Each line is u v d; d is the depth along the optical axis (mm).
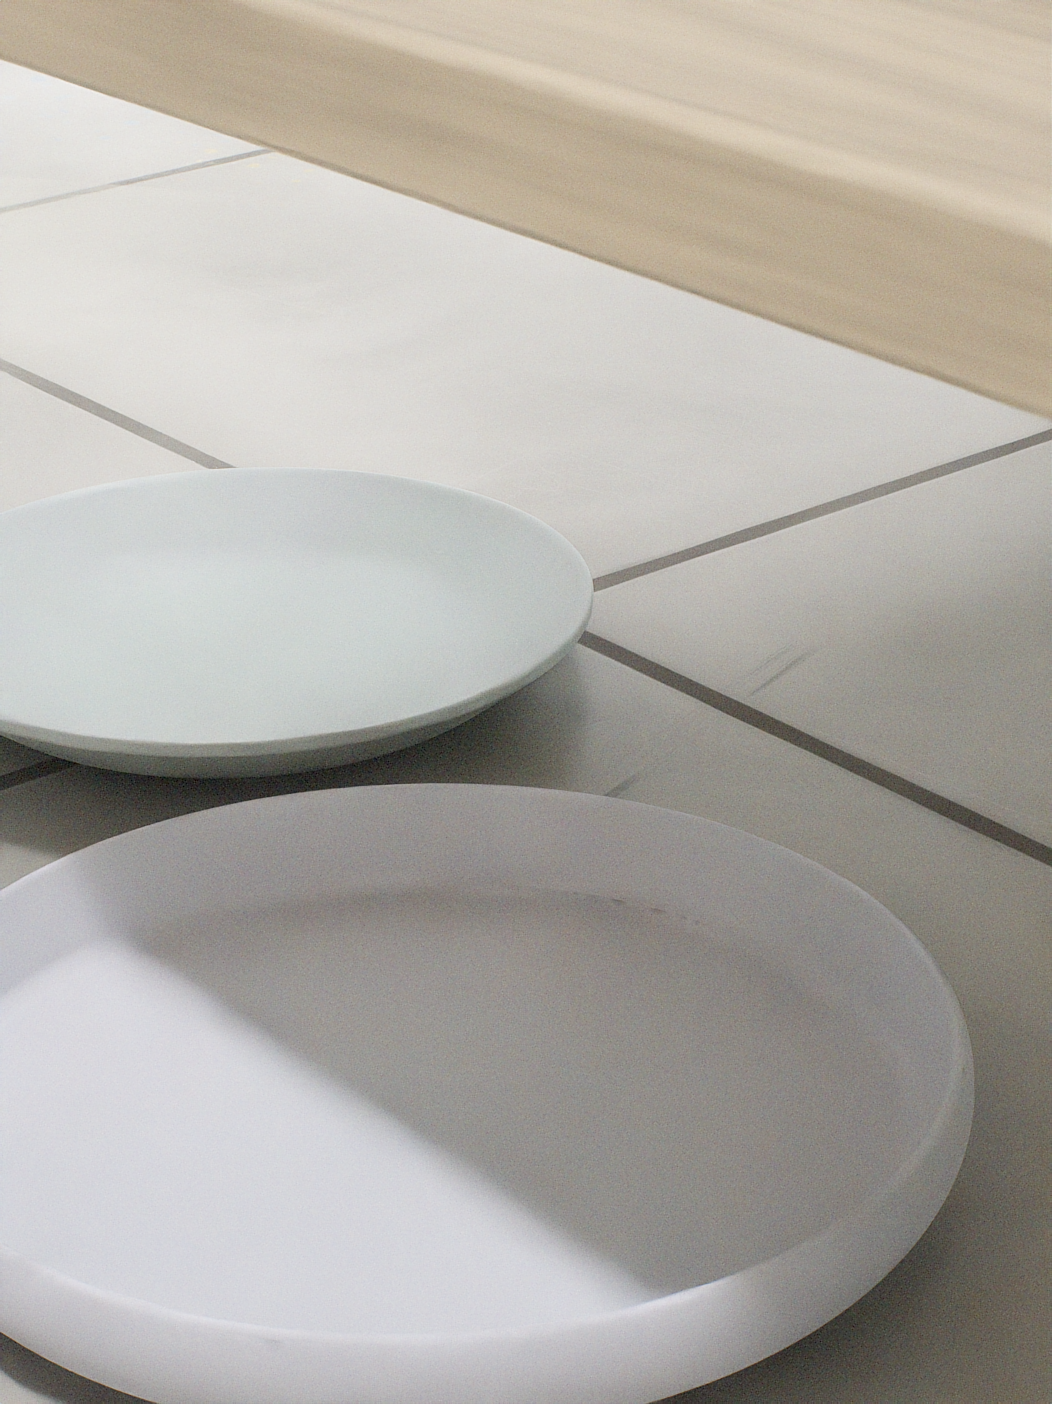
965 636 839
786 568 880
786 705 803
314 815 692
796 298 356
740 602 860
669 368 1025
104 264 1127
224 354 1040
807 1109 618
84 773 772
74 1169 600
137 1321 526
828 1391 556
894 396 1001
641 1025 646
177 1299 563
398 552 863
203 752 731
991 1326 572
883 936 642
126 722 779
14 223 1173
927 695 807
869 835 741
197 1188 595
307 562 866
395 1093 624
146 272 1119
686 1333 528
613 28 401
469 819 695
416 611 837
